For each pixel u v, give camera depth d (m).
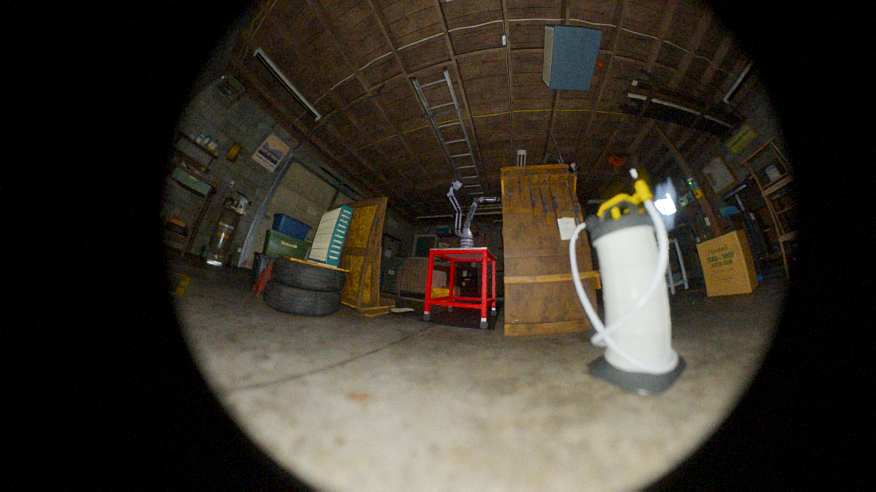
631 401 0.173
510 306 1.054
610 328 0.368
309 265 0.740
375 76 1.340
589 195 3.875
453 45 1.137
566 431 0.159
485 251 1.368
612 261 0.461
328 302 0.779
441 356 0.605
